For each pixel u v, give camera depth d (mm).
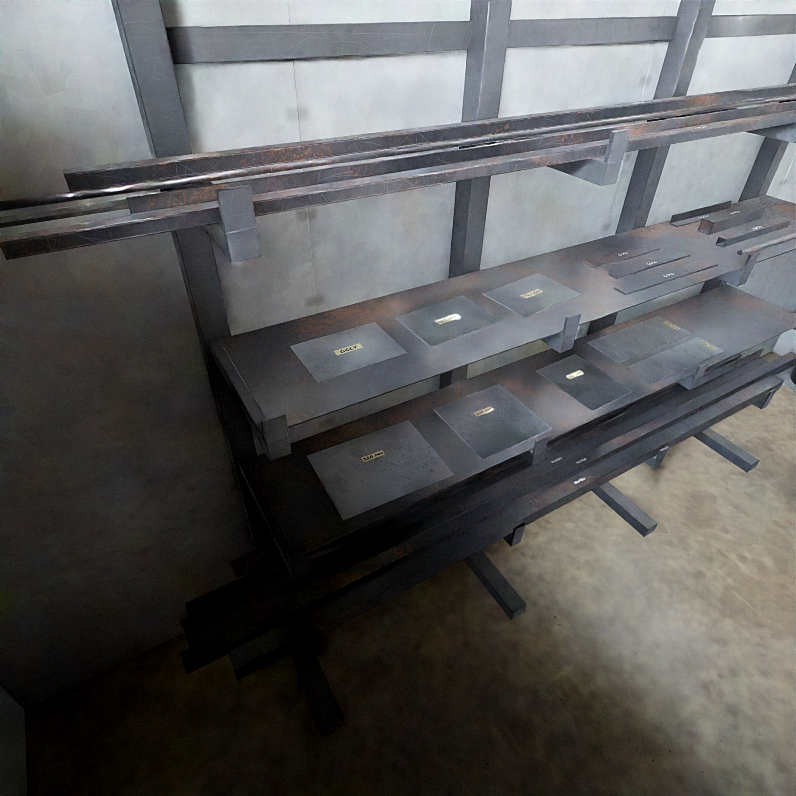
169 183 767
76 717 1498
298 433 1472
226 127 960
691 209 1856
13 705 1455
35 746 1441
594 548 1972
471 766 1421
